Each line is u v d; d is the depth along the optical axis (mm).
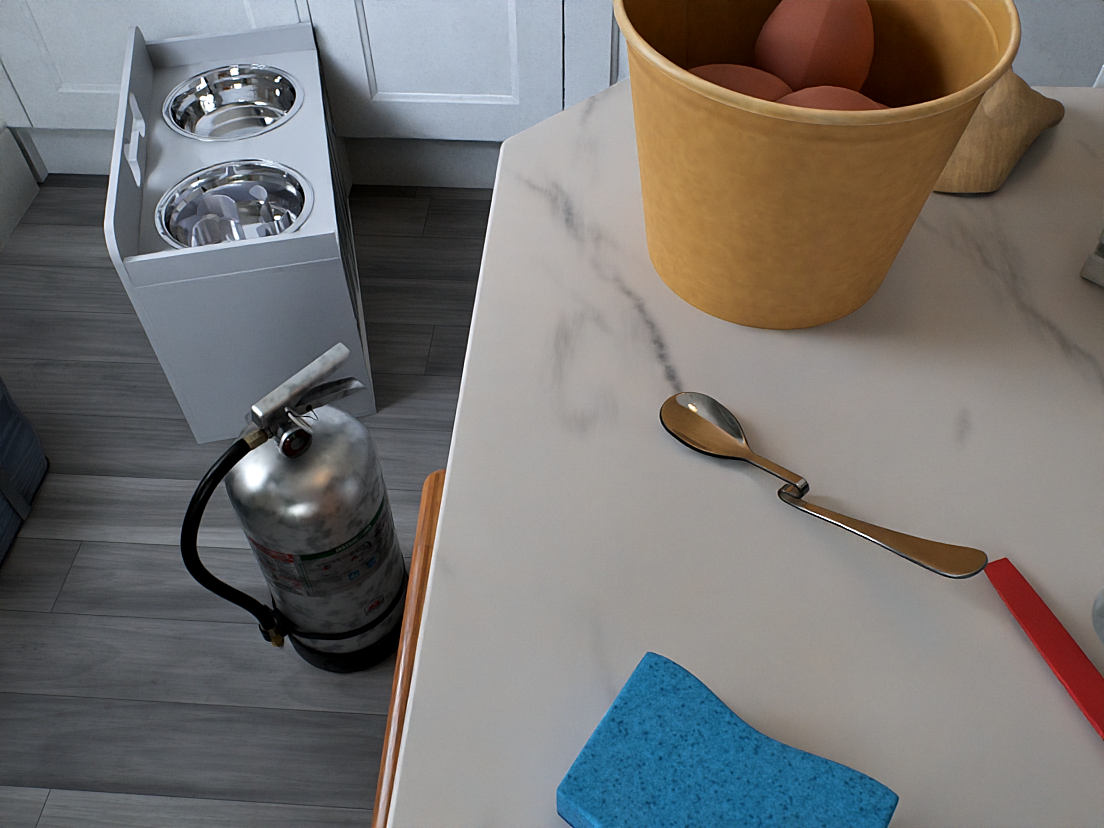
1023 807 353
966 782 359
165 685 1356
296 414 1046
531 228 565
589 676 387
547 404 479
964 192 573
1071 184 585
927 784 358
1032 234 556
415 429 1646
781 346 502
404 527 1519
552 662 391
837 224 443
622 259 547
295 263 1391
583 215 572
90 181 2101
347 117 1897
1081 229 558
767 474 450
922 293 526
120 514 1542
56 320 1827
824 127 396
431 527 743
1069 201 574
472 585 414
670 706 350
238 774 1275
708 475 450
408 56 1798
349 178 2052
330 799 1253
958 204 574
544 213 574
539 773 363
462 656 393
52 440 1641
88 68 1862
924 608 404
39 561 1488
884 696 380
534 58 1775
